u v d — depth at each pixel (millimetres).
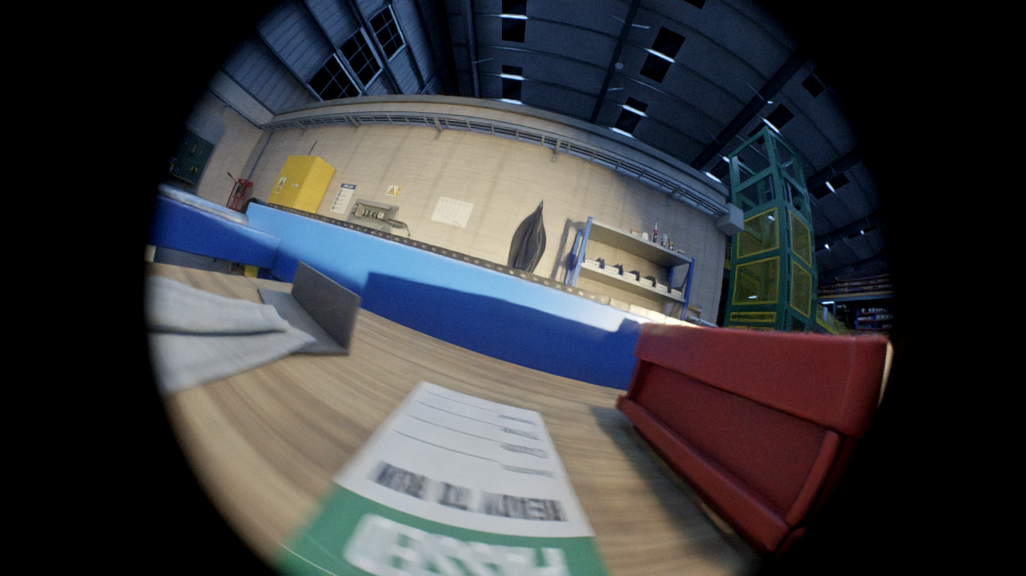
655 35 4562
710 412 78
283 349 80
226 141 1803
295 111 2556
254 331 75
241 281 130
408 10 4049
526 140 2383
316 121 2343
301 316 131
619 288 2271
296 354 87
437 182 2390
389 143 2445
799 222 3884
